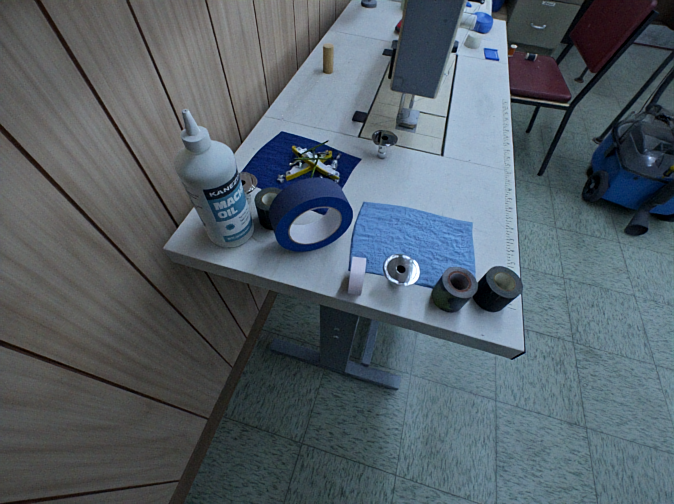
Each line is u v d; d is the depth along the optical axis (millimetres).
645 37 2908
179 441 780
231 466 941
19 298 334
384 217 542
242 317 979
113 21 355
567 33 2807
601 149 1698
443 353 1175
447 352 1178
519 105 2217
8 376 343
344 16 1032
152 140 453
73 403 437
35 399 381
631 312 1323
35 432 392
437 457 986
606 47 1297
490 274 431
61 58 314
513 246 523
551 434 1042
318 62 843
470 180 611
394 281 422
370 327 1138
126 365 522
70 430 444
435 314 445
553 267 1432
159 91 443
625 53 2838
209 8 496
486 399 1092
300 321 1213
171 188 518
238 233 468
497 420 1056
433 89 581
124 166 418
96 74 352
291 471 943
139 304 515
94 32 338
